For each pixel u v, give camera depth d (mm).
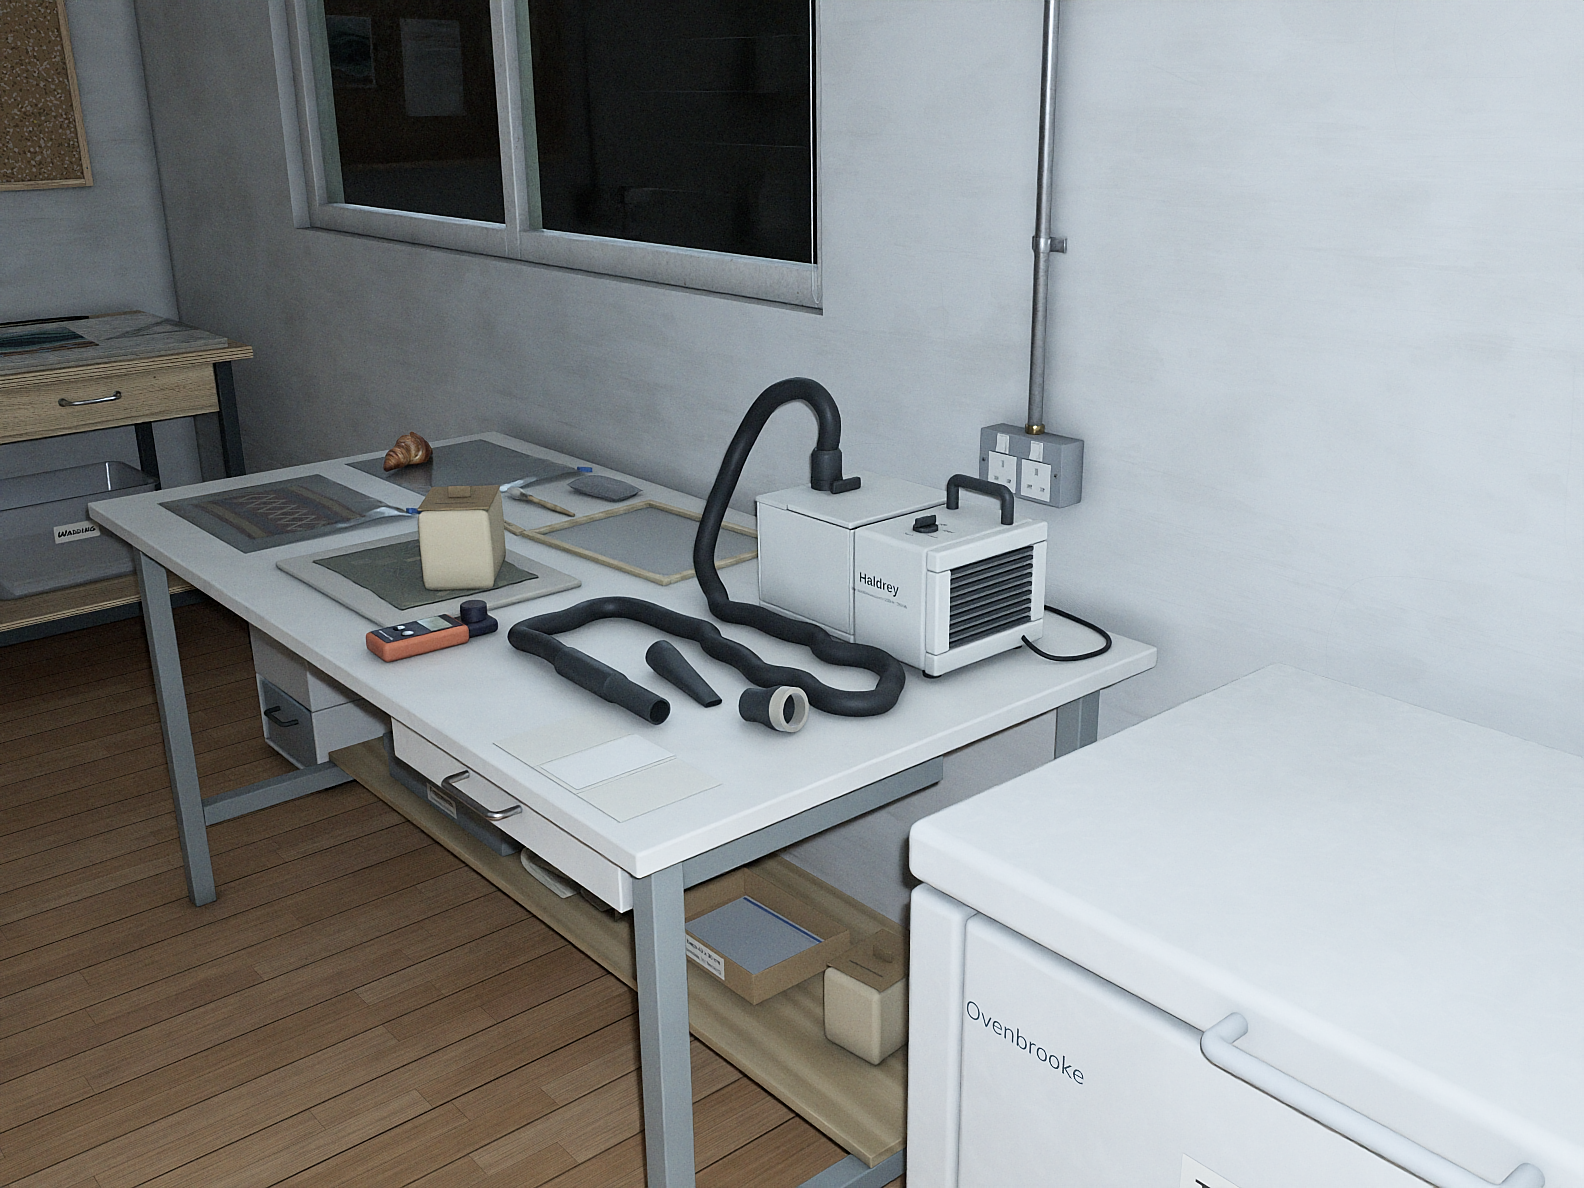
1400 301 1627
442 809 2785
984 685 1838
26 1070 2432
